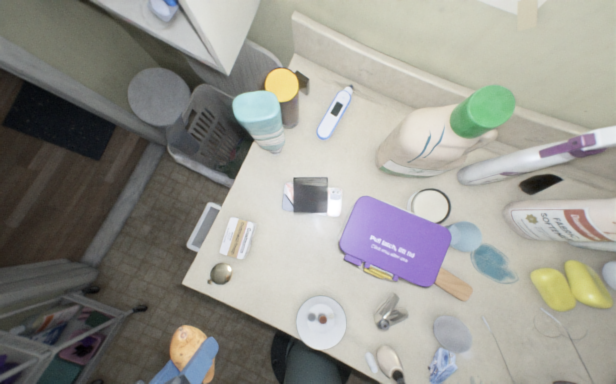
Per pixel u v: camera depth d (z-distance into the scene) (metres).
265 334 1.483
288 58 0.685
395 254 0.471
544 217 0.513
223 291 0.591
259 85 0.812
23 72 0.865
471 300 0.591
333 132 0.612
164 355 1.478
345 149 0.610
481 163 0.537
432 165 0.478
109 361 1.477
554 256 0.597
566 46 0.396
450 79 0.516
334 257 0.595
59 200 1.524
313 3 0.493
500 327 0.588
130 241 1.512
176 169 1.535
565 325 0.589
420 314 0.589
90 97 1.029
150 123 1.082
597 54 0.395
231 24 0.464
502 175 0.502
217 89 0.987
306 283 0.592
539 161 0.441
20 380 1.043
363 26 0.487
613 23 0.359
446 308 0.590
